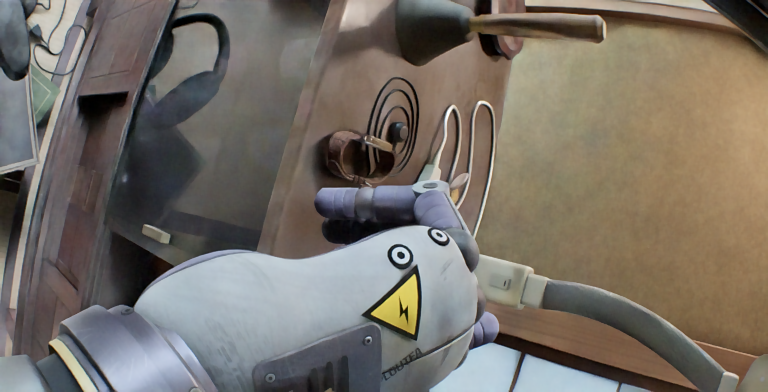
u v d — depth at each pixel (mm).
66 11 956
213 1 680
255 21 752
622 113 1013
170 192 700
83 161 831
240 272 123
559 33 346
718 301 783
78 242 772
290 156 364
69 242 805
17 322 804
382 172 419
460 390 1159
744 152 782
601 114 1050
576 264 1036
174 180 702
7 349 983
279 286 124
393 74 431
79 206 800
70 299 684
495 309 1110
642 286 918
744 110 787
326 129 377
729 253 783
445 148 533
